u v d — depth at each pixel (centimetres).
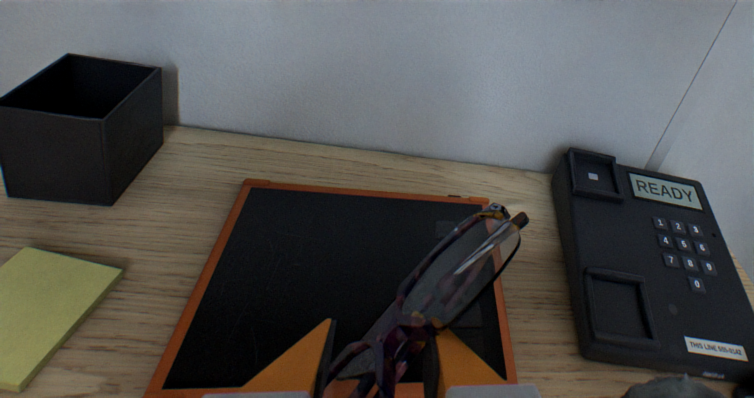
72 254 34.2
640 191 51.0
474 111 52.5
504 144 55.3
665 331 39.1
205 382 28.7
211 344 30.6
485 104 52.2
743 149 60.6
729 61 53.6
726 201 65.0
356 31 46.2
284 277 35.9
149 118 41.4
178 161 44.1
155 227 37.7
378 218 43.2
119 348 29.9
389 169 50.7
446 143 54.1
